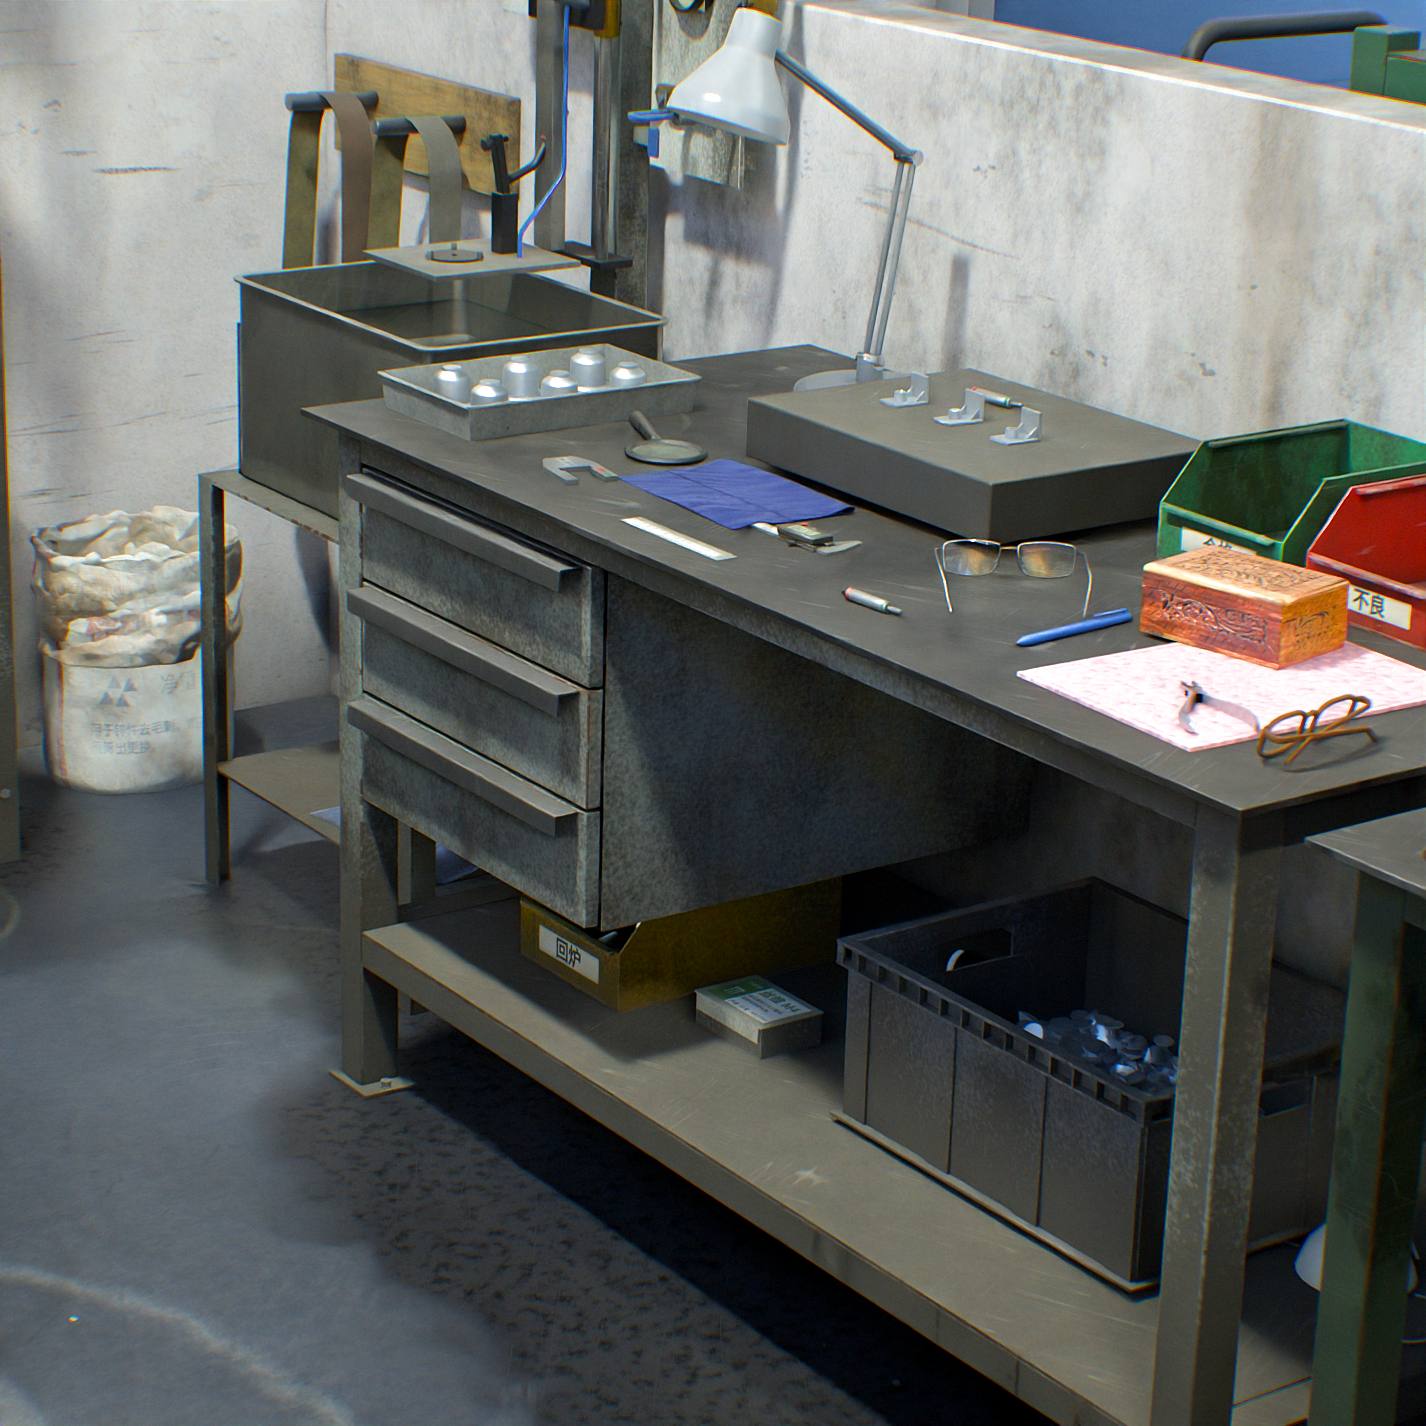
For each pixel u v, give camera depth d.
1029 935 3.650
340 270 4.540
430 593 3.769
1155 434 3.564
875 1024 3.501
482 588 3.677
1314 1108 3.311
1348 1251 2.748
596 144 4.454
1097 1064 3.522
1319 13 4.254
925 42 4.026
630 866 3.629
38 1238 3.710
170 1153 3.915
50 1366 3.453
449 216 4.780
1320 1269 3.255
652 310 4.571
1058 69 3.846
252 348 4.447
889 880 4.227
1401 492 3.285
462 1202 3.822
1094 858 4.012
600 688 3.911
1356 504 3.253
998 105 3.939
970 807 3.886
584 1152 3.949
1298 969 3.761
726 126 3.817
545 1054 3.725
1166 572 3.117
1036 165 3.902
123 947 4.478
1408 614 3.140
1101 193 3.821
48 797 4.996
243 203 5.157
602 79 4.345
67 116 4.956
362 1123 4.004
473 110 4.816
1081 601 3.254
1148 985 3.635
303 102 4.952
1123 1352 3.133
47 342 5.035
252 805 4.990
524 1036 3.756
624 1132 3.617
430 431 3.796
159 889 4.672
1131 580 3.325
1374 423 3.540
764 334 4.376
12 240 4.960
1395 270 3.483
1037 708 2.949
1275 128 3.588
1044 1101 3.294
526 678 3.583
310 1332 3.535
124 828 4.887
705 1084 3.653
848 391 3.705
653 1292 3.638
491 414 3.760
